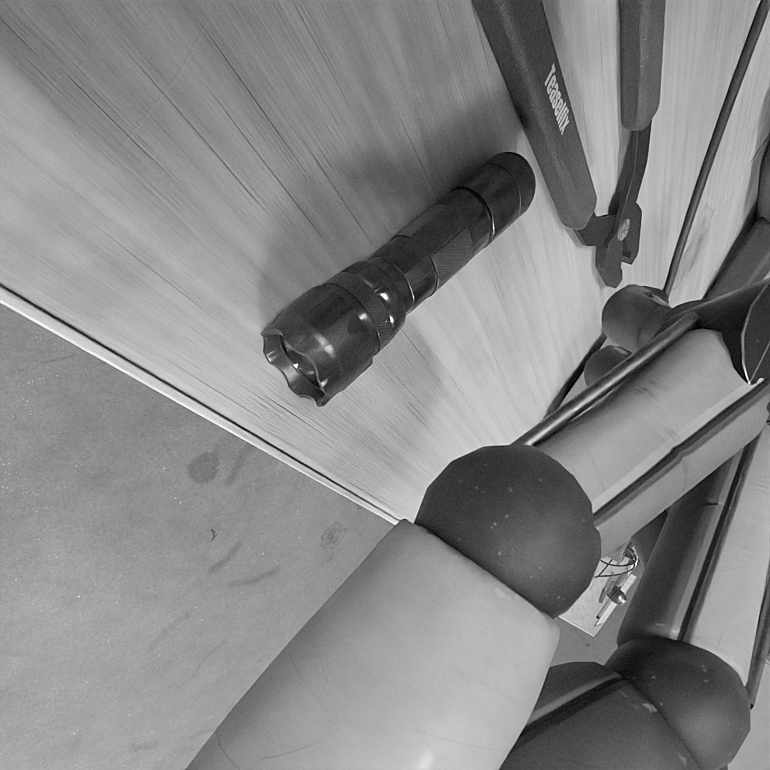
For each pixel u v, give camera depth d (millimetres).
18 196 111
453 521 52
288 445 215
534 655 50
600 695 53
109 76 111
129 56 111
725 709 53
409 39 157
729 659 57
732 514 68
